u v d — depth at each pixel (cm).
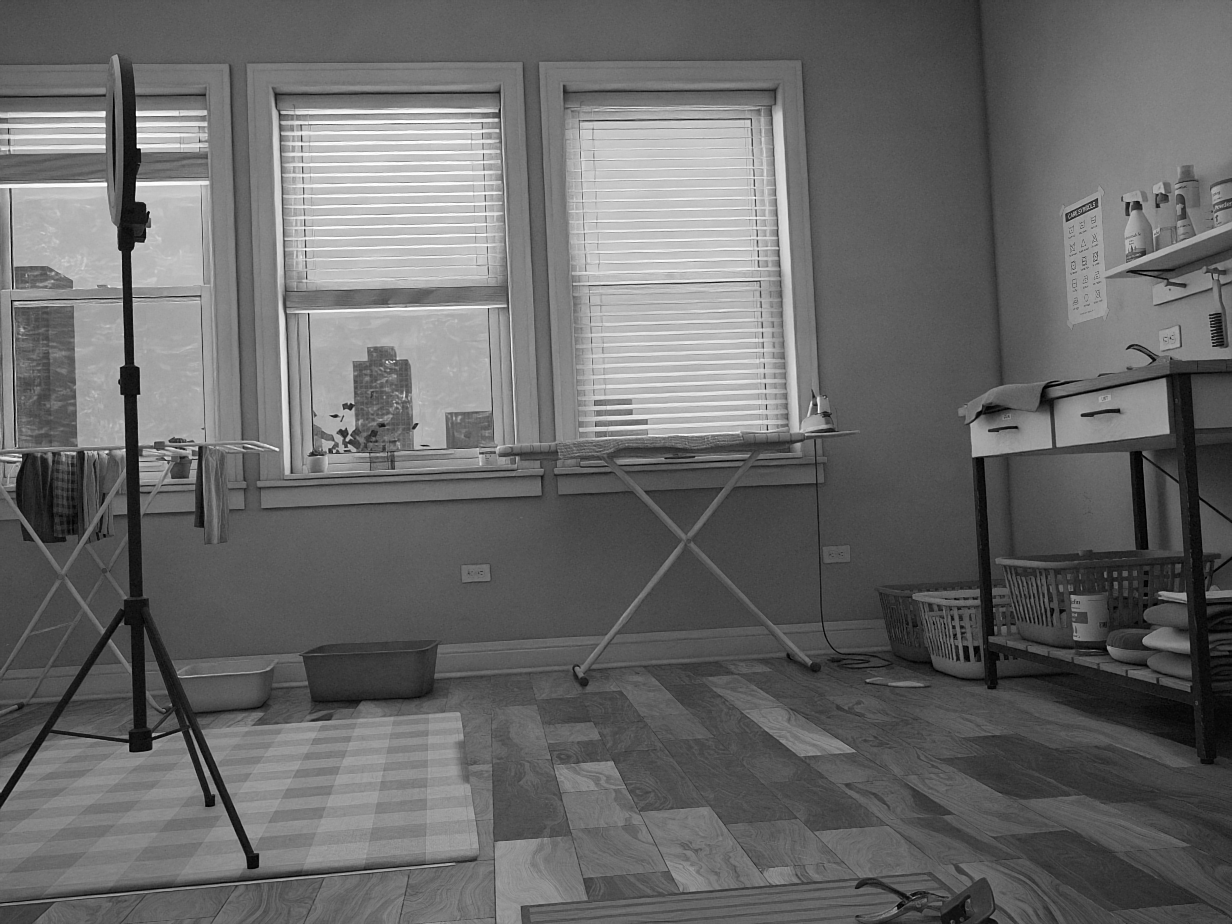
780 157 504.1
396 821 250.5
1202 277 359.5
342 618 470.6
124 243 243.0
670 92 502.3
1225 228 322.5
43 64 468.5
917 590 496.1
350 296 487.3
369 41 482.6
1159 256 354.4
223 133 473.3
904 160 504.4
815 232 498.7
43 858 234.7
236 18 477.4
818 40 502.8
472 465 494.6
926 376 500.9
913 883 195.1
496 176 501.4
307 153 488.2
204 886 212.1
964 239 505.5
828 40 503.3
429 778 290.4
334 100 487.5
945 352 502.3
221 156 472.7
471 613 476.1
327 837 240.4
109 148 256.6
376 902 199.2
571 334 484.5
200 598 465.2
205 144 484.6
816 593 491.4
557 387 482.3
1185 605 286.4
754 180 518.3
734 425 500.1
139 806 275.2
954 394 501.8
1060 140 445.9
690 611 485.5
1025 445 347.6
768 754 301.1
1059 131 446.4
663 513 453.7
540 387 483.3
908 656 456.7
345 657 421.8
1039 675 406.4
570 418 482.8
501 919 187.9
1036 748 293.5
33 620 402.4
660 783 275.1
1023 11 471.2
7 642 456.8
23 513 409.6
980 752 292.0
